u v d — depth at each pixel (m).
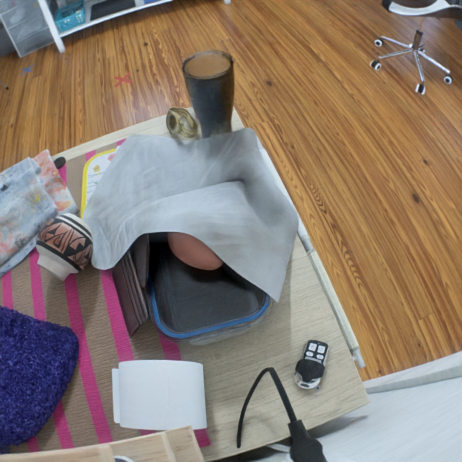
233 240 0.430
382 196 1.553
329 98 1.862
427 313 1.294
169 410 0.334
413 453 0.183
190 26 2.319
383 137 1.717
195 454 0.258
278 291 0.433
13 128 1.954
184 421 0.335
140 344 0.462
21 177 0.590
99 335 0.469
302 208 1.544
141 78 2.040
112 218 0.545
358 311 1.323
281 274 0.460
